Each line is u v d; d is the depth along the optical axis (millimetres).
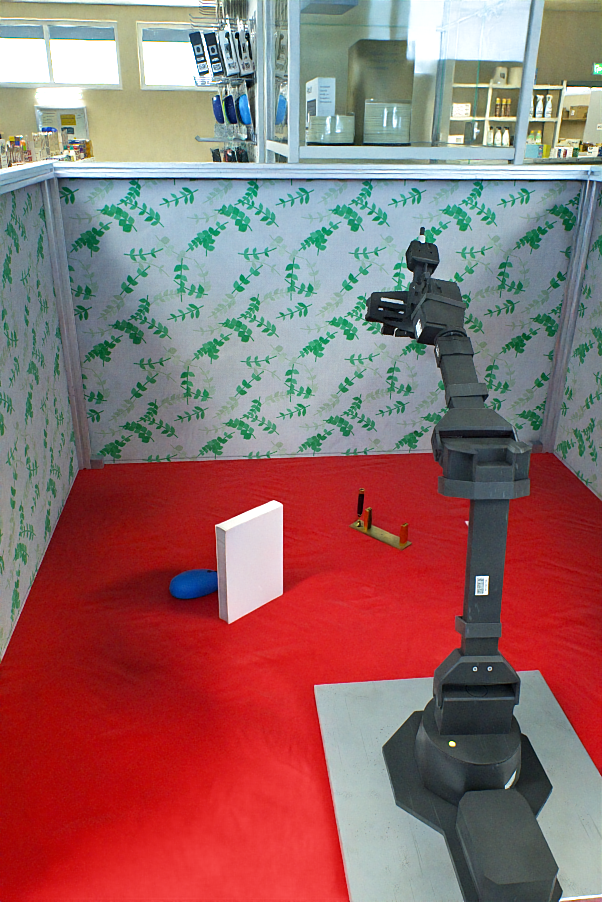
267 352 1733
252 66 2634
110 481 1723
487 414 890
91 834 867
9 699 1069
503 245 1684
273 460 1841
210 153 10201
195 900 795
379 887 796
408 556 1436
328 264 1660
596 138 10801
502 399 1852
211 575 1313
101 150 10020
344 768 943
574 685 1108
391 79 2048
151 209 1569
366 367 1776
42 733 1010
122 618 1246
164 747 989
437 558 1431
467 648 859
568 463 1816
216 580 1314
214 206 1580
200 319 1683
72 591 1317
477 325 1760
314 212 1608
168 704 1063
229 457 1840
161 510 1597
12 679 1107
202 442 1815
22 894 799
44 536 1433
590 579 1369
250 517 1196
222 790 926
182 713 1047
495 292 1730
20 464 1286
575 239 1684
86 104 9761
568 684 1110
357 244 1648
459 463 822
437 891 793
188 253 1617
